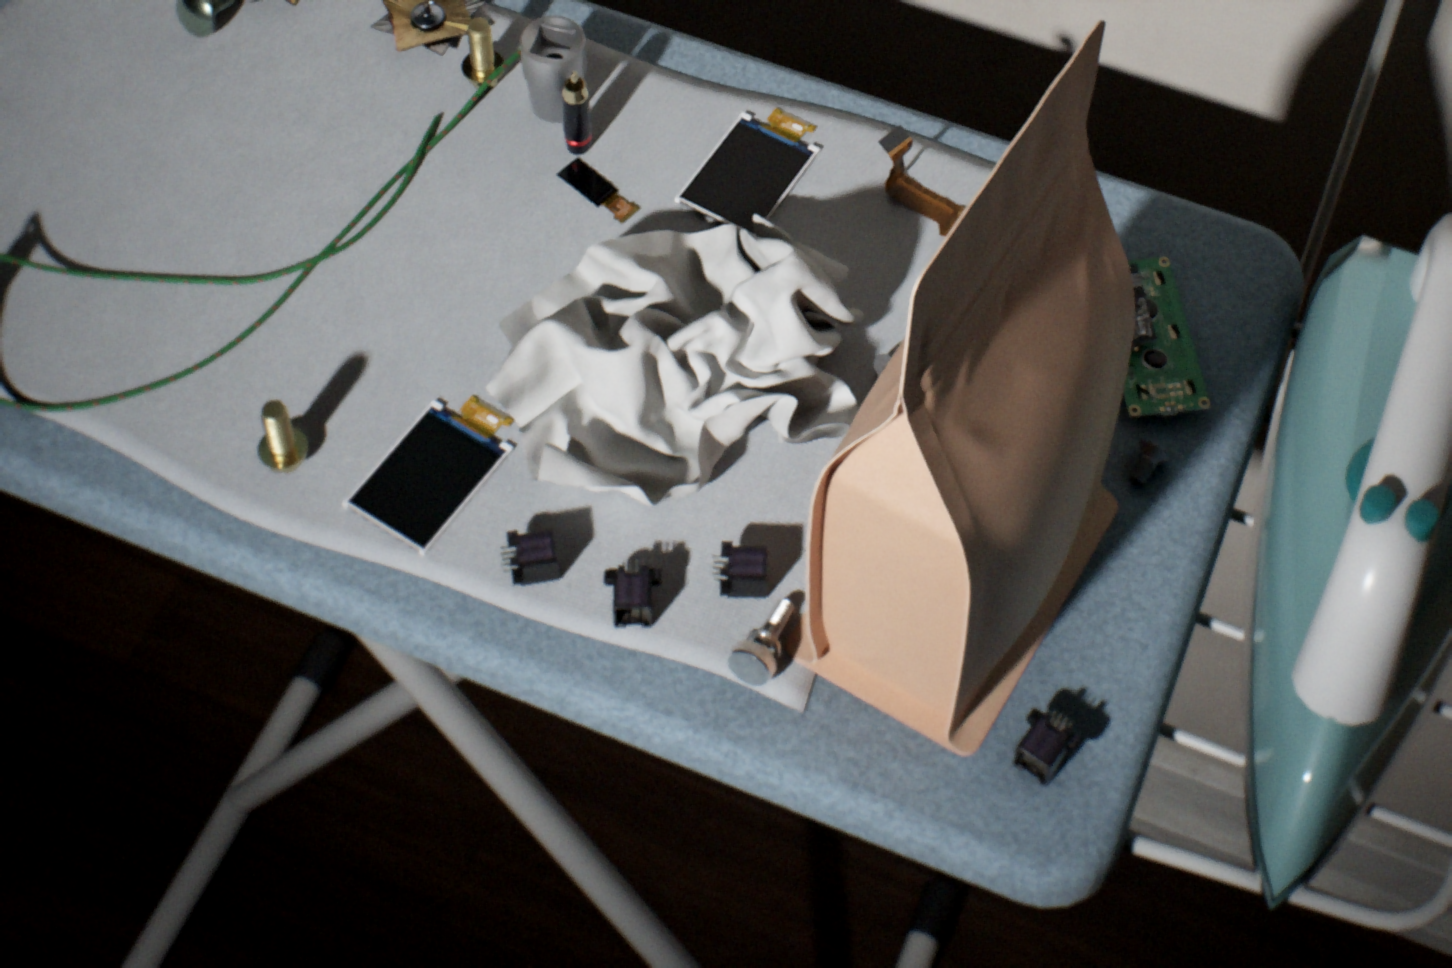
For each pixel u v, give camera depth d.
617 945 1.778
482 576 0.998
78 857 1.807
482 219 1.119
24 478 1.028
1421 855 1.751
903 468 0.871
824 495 0.898
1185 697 1.736
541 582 0.995
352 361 1.065
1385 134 1.261
